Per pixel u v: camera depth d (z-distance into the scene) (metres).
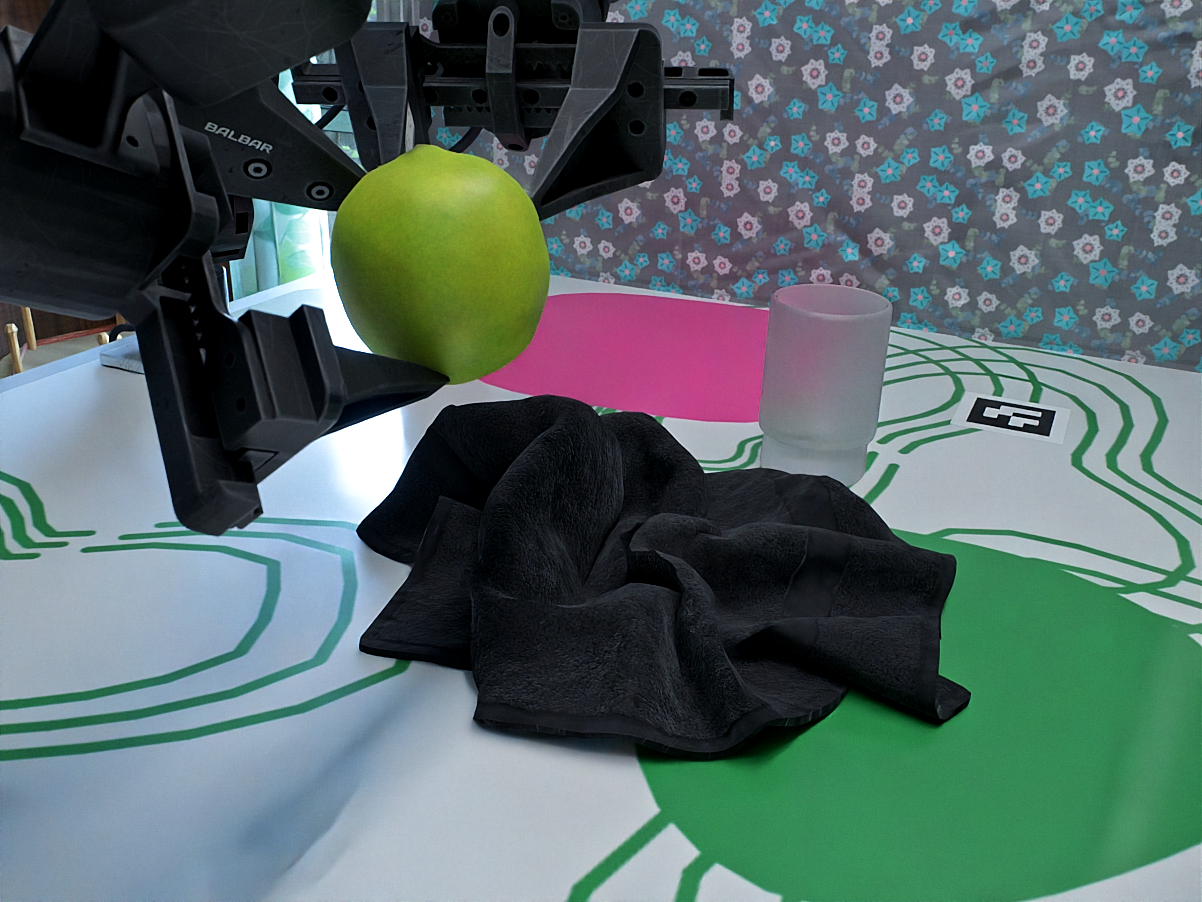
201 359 0.259
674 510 0.559
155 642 0.483
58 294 0.247
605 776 0.412
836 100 0.915
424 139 0.426
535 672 0.443
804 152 0.941
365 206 0.315
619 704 0.421
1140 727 0.449
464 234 0.308
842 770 0.419
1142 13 0.803
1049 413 0.777
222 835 0.378
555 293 1.027
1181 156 0.824
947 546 0.589
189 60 0.206
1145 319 0.874
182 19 0.198
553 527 0.509
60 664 0.466
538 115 0.431
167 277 0.273
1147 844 0.388
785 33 0.914
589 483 0.525
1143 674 0.484
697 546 0.513
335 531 0.583
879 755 0.428
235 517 0.244
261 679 0.461
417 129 0.411
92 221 0.237
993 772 0.421
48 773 0.404
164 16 0.196
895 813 0.398
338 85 0.425
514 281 0.318
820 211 0.953
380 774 0.409
